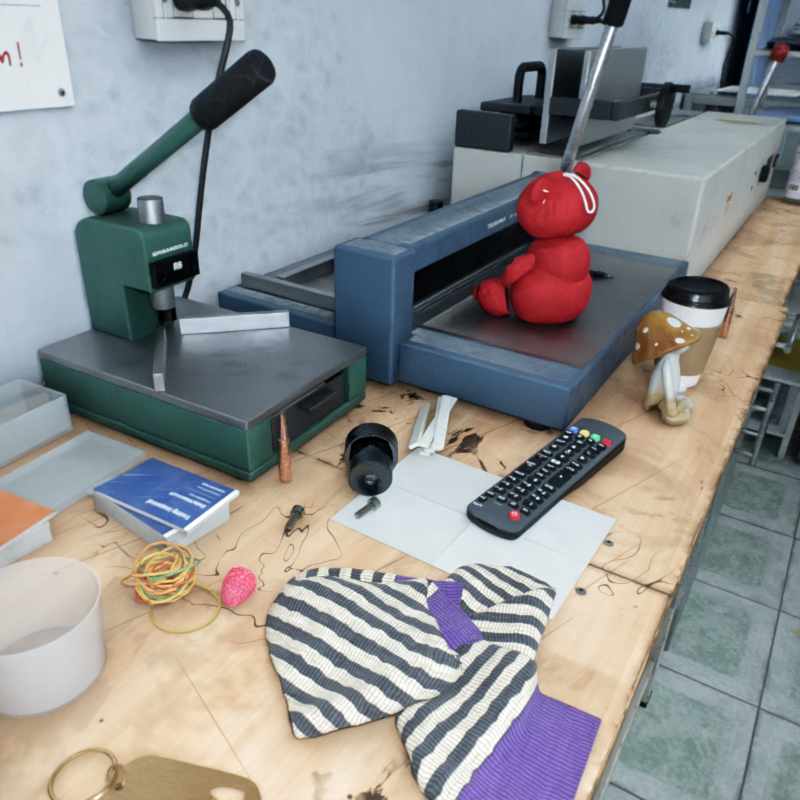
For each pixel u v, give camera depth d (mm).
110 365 615
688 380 744
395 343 697
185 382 591
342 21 961
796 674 1415
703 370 747
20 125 635
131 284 627
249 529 524
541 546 517
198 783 348
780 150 3007
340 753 367
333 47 960
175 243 629
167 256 625
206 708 388
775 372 2076
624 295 847
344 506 552
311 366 626
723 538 1785
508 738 367
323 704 371
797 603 1591
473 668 404
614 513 556
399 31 1076
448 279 816
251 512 542
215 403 561
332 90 982
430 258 721
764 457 2131
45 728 375
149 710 386
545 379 642
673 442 654
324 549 507
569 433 622
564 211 686
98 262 637
